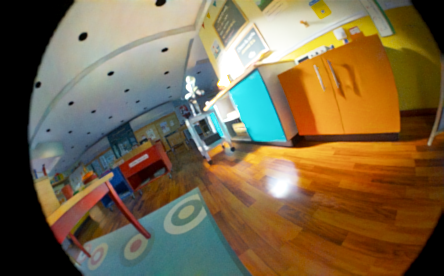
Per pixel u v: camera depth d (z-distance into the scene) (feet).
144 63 8.114
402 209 0.429
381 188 0.911
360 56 1.241
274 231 1.331
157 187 4.818
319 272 0.545
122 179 3.976
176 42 8.080
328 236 0.894
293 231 1.207
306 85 2.459
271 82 3.101
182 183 4.248
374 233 0.530
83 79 3.286
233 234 1.514
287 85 2.874
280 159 3.152
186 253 1.261
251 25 4.056
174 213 2.463
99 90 6.210
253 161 3.741
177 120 23.251
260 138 4.268
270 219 1.563
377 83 1.202
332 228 0.958
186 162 7.254
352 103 1.780
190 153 9.661
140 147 9.216
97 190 1.035
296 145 3.464
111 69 5.587
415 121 1.018
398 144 1.159
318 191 1.626
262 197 2.114
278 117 3.170
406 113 1.343
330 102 2.177
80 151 10.686
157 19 4.565
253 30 4.175
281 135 3.345
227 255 1.146
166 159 5.835
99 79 5.236
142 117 19.570
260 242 1.237
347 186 1.368
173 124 22.875
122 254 1.015
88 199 0.718
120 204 1.468
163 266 0.968
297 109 2.982
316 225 1.122
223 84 7.087
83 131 8.158
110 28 2.595
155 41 5.927
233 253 1.166
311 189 1.744
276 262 0.879
